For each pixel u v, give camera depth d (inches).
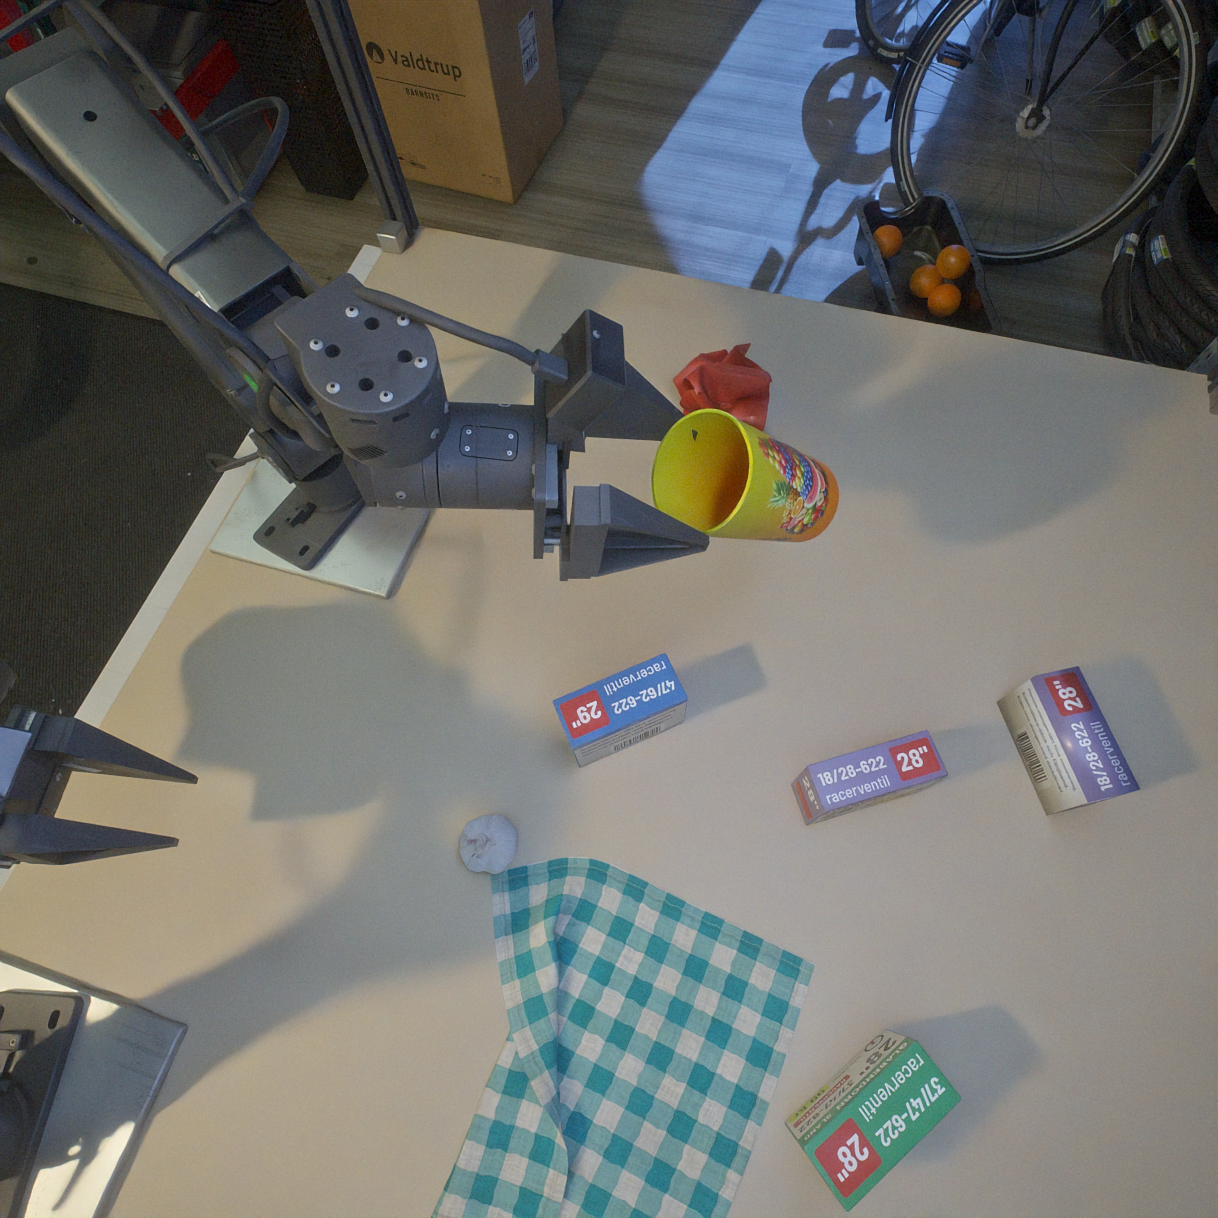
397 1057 23.44
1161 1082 22.66
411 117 83.74
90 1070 23.13
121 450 75.39
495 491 16.56
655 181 90.59
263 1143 22.58
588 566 17.21
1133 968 23.96
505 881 25.49
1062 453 32.24
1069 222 85.90
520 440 16.22
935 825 25.95
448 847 26.05
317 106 80.07
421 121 83.73
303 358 13.09
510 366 35.05
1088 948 24.23
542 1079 22.45
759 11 104.77
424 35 74.78
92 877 25.93
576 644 29.11
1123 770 23.55
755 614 29.45
